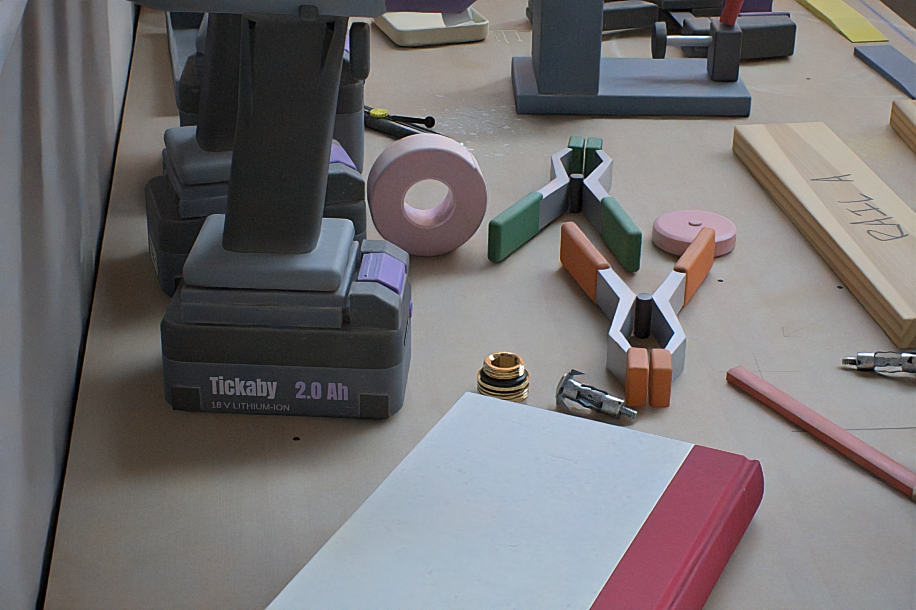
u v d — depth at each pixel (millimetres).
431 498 713
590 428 768
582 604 648
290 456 798
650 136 1194
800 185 1065
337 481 779
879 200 1045
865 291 947
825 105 1259
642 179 1121
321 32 765
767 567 723
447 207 1003
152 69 1310
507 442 755
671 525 698
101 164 1073
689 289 946
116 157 1142
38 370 733
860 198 1047
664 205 1081
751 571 720
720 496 718
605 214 1016
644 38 1403
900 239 991
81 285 924
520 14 1460
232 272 802
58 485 787
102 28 1120
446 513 703
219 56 913
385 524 695
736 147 1160
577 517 702
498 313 938
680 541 687
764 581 714
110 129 1151
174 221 925
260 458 796
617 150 1168
